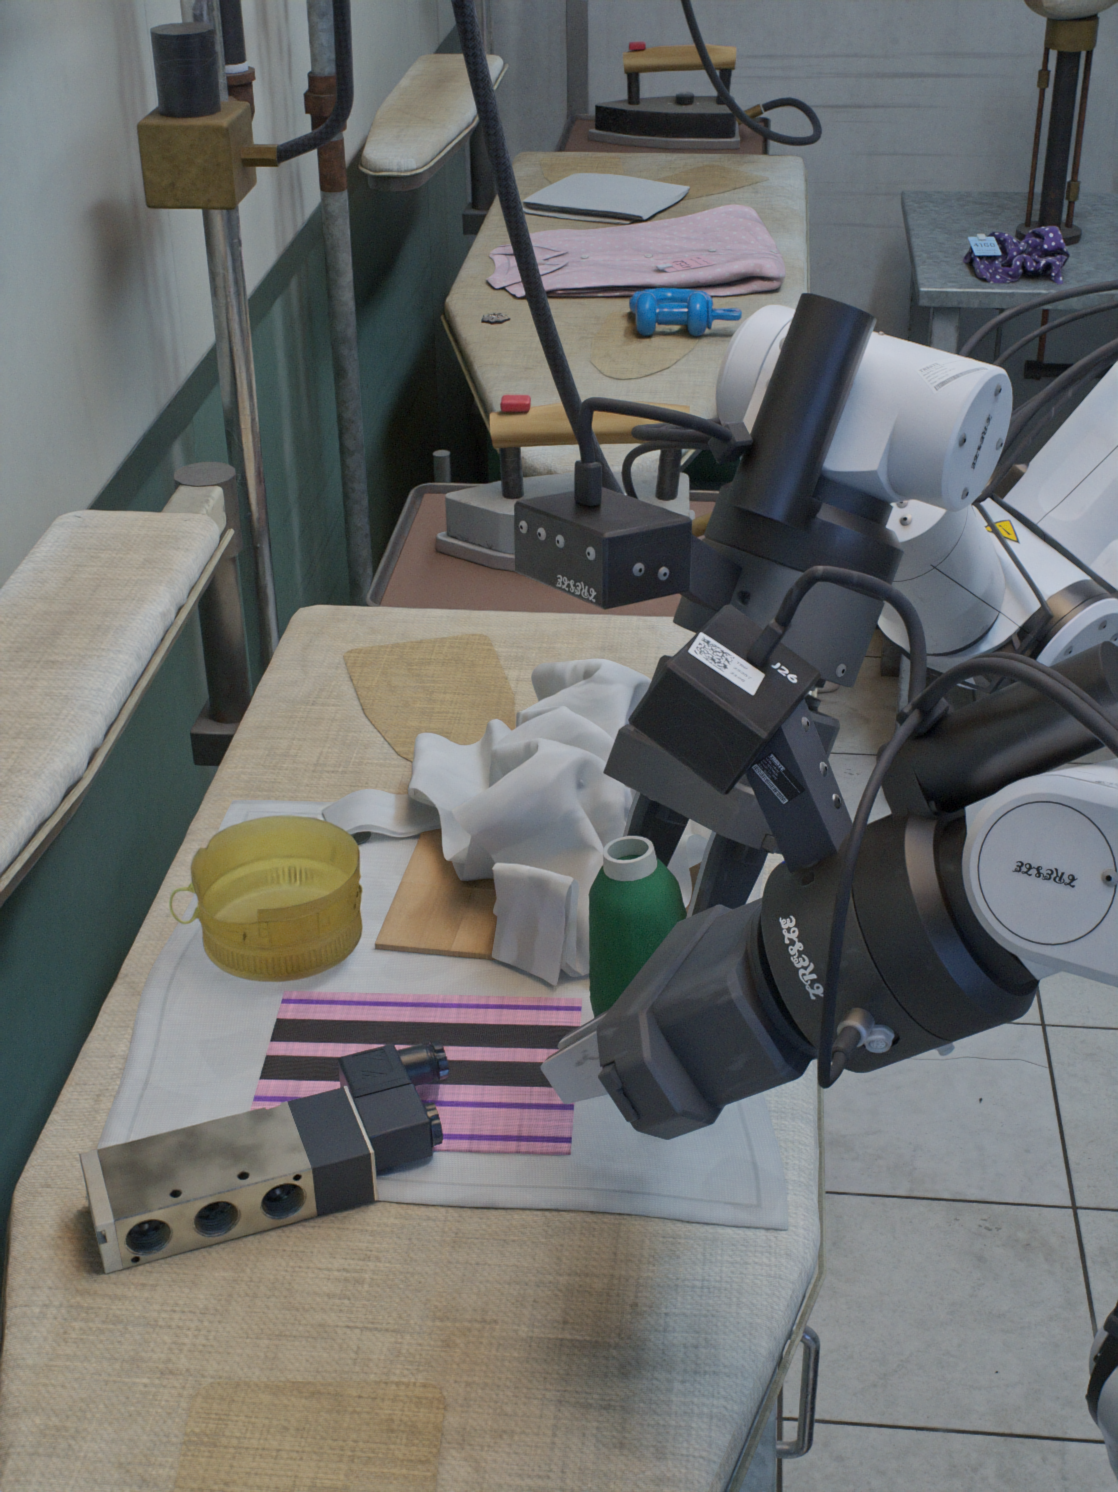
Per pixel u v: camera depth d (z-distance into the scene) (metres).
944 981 0.701
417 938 1.133
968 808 0.696
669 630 1.473
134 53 1.497
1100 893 0.646
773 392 0.837
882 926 0.707
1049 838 0.655
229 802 1.272
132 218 1.508
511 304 2.140
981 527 1.018
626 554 0.795
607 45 3.018
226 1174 0.927
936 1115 2.374
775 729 0.714
